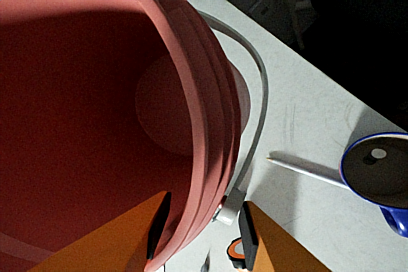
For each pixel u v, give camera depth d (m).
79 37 0.173
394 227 0.259
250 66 0.403
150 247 0.080
